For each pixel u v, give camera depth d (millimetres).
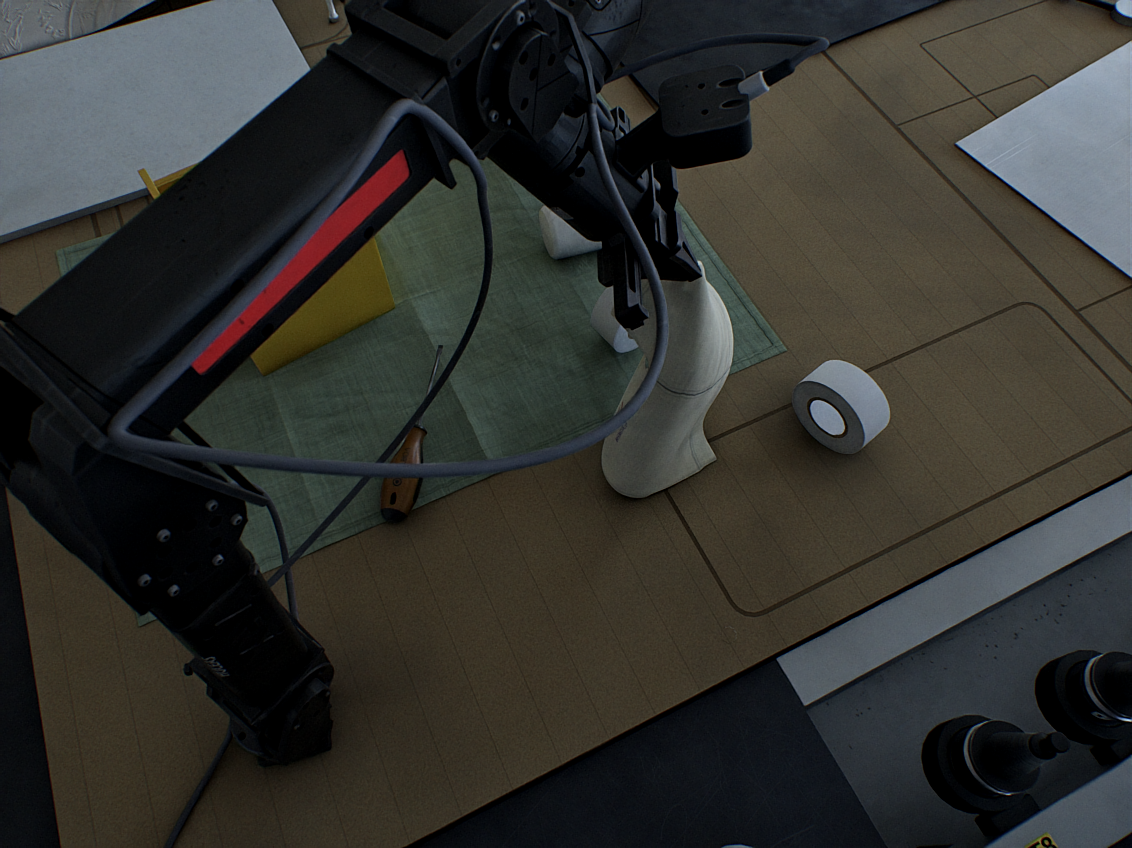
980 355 823
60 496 288
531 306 848
